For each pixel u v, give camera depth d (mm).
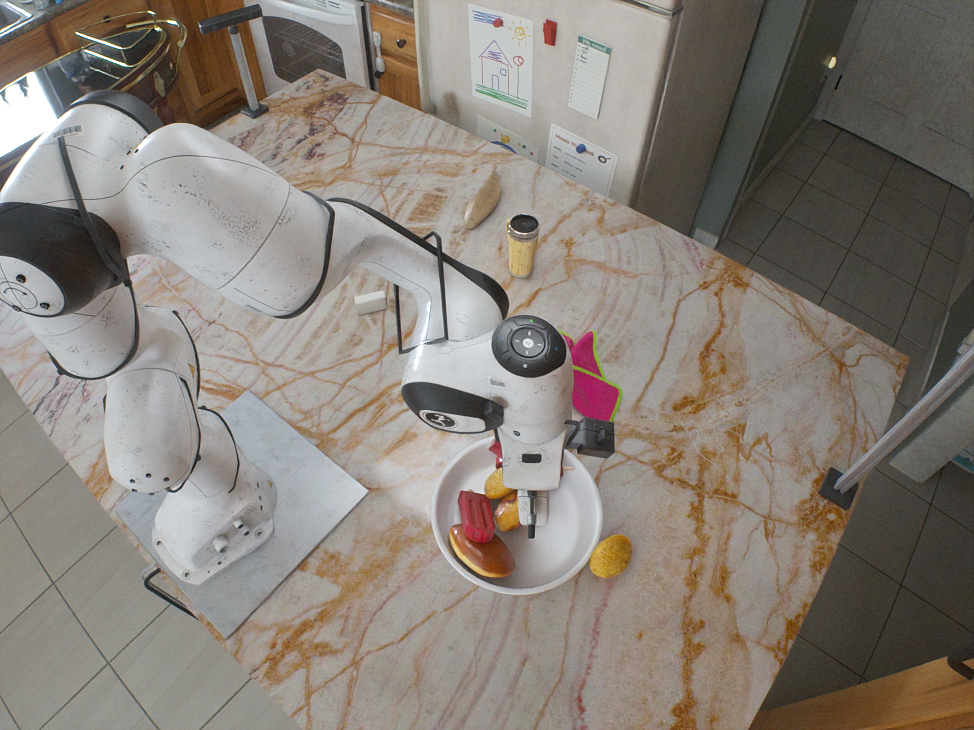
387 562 945
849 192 2759
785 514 988
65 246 391
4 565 1668
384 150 1579
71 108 460
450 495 996
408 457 1055
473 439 1077
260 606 898
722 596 909
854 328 1231
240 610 885
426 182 1497
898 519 1782
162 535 890
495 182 1429
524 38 1496
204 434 733
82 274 408
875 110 2894
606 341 1206
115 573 1679
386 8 1921
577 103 1520
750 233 2559
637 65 1342
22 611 1588
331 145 1596
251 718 1463
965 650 679
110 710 1446
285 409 1110
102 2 2189
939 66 2527
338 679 838
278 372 1159
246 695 1497
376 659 857
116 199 416
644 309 1256
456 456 1000
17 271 382
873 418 1098
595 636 878
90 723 1419
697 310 1255
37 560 1686
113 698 1466
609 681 838
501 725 804
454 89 1784
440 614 898
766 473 1034
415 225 1403
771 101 1908
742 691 822
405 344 1200
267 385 1141
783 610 892
